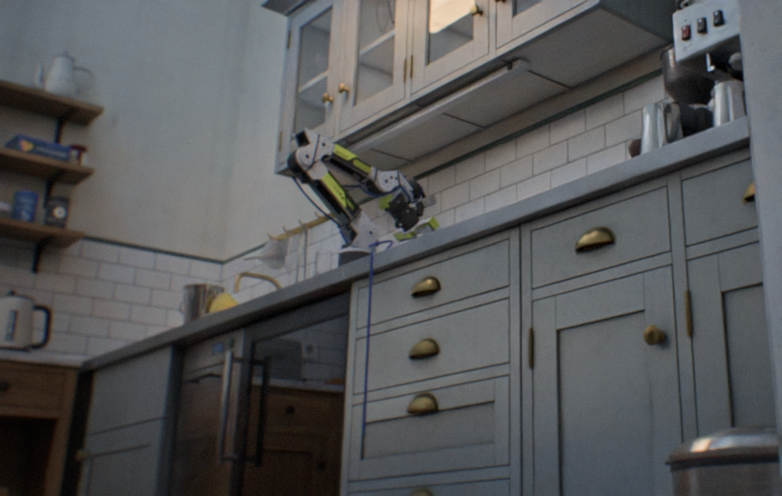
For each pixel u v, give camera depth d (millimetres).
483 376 1989
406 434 2140
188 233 4291
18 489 3557
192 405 2986
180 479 2933
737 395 1550
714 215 1657
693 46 1967
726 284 1606
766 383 1517
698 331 1624
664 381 1651
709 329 1609
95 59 4206
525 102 2995
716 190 1666
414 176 3427
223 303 3041
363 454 2237
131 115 4252
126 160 4184
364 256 2590
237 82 4661
